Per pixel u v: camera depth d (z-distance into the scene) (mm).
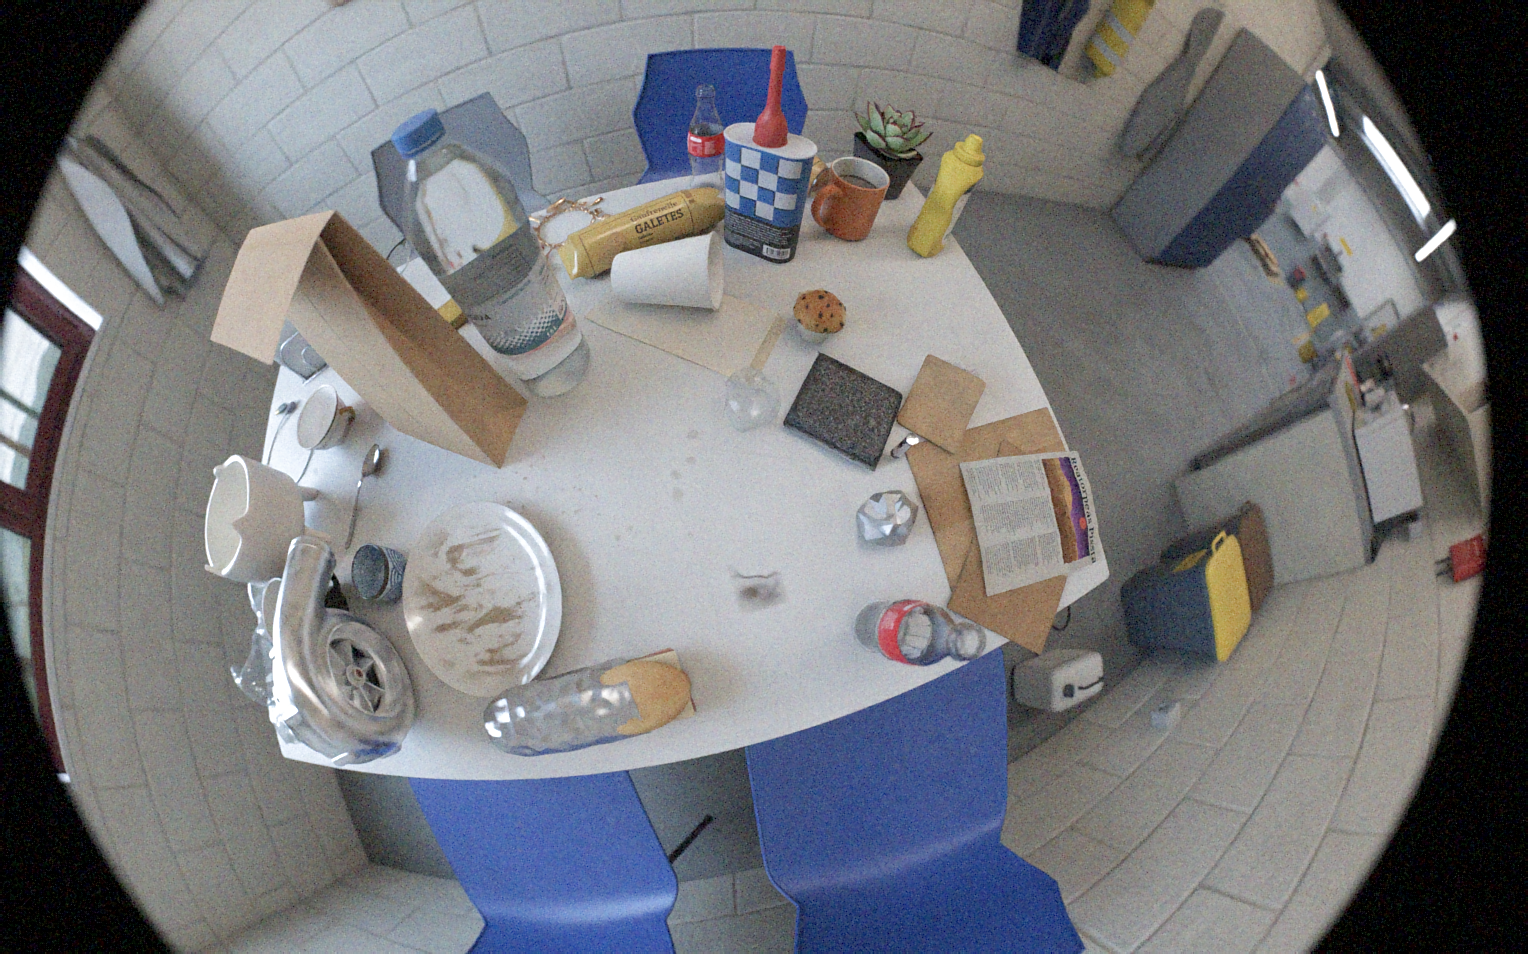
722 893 719
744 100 774
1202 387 1438
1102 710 895
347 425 410
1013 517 404
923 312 493
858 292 496
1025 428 444
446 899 585
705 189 473
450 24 536
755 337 465
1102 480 1221
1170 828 312
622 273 420
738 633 369
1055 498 412
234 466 259
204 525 559
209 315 584
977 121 1267
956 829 503
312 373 435
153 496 358
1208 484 1041
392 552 343
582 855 485
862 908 408
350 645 272
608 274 492
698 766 924
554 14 648
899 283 506
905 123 461
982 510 405
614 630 365
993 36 846
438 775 296
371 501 386
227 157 379
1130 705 817
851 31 881
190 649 382
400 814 760
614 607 372
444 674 321
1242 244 2495
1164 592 868
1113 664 1007
